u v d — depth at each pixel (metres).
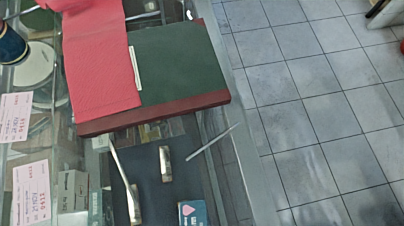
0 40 0.440
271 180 1.308
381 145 1.408
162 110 0.446
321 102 1.503
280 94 1.514
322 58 1.634
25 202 0.400
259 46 1.653
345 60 1.635
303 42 1.681
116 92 0.454
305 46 1.668
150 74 0.475
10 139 0.440
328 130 1.432
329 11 1.804
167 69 0.481
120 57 0.484
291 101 1.498
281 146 1.384
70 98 0.447
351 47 1.679
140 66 0.482
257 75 1.562
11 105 0.465
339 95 1.527
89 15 0.547
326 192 1.293
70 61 0.477
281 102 1.493
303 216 1.243
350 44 1.689
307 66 1.604
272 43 1.667
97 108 0.440
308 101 1.502
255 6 1.795
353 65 1.621
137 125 0.455
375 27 1.734
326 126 1.442
